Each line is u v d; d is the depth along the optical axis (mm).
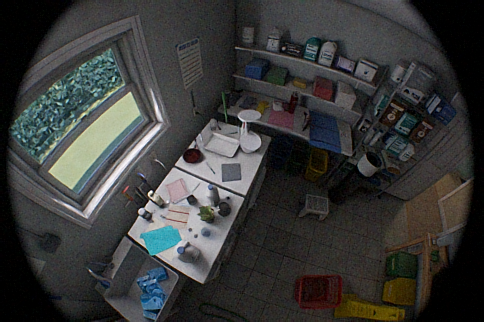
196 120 1698
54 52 323
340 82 1570
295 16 1270
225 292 1550
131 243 1071
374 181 2025
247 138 1442
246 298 1514
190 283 1588
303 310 1400
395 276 1443
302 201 2177
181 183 1273
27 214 369
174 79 1147
